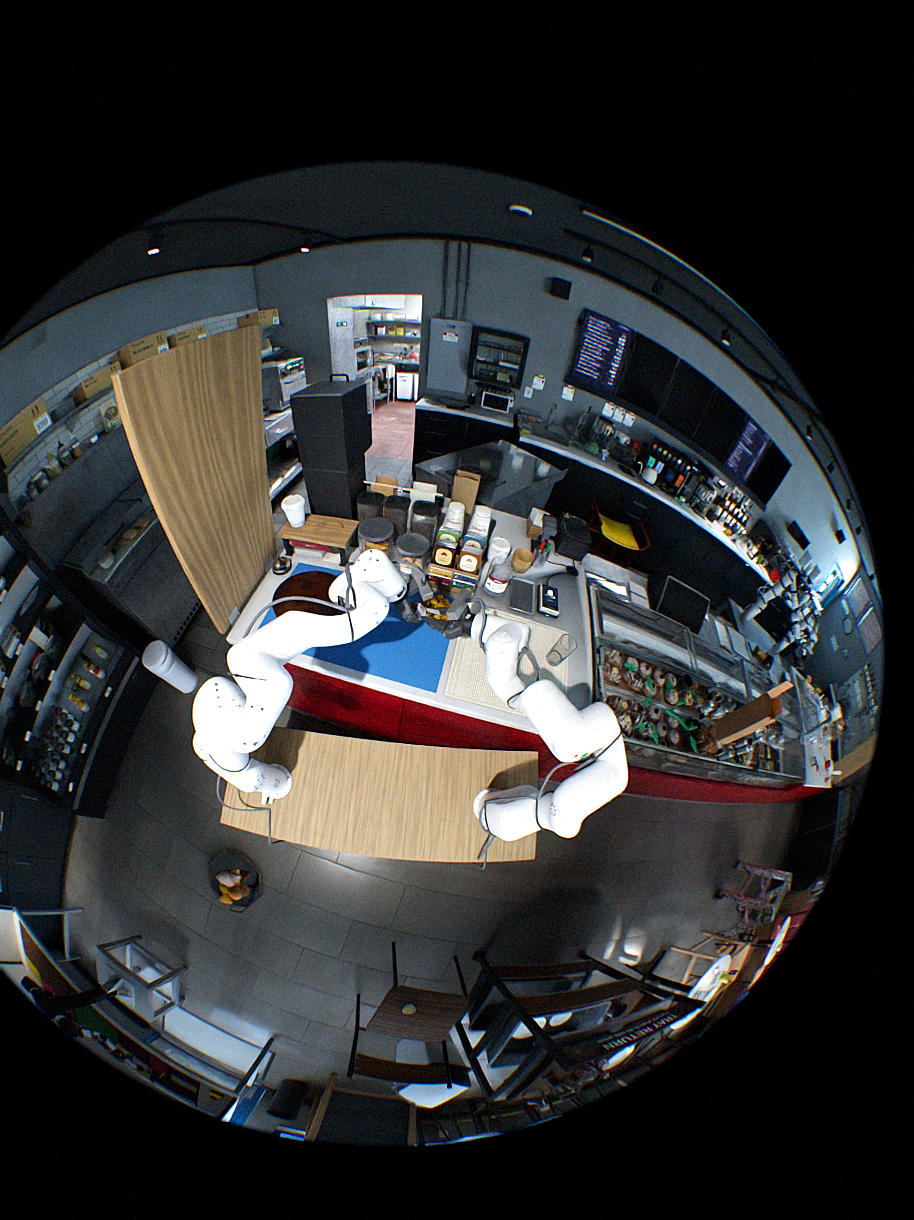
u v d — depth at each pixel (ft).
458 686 3.221
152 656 4.986
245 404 1.936
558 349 4.860
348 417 2.824
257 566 3.714
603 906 3.805
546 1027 1.535
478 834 2.969
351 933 3.964
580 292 2.680
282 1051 2.050
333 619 1.856
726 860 3.380
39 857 2.676
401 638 3.504
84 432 3.240
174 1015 2.028
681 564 6.991
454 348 5.865
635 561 7.956
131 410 0.980
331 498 3.824
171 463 1.581
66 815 3.948
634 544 6.271
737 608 4.680
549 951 3.476
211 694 1.777
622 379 4.517
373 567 2.033
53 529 3.631
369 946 3.829
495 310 4.434
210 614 3.099
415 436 8.201
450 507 3.644
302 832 2.986
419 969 3.550
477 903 4.217
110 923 3.143
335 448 3.110
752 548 4.750
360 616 1.911
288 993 3.126
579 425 6.363
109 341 2.076
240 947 3.601
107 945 2.153
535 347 5.124
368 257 3.360
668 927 2.984
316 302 5.100
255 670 1.594
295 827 3.010
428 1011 2.215
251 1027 2.401
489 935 3.851
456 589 3.752
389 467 10.494
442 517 4.582
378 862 4.672
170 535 1.977
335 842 2.944
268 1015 2.706
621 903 3.743
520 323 4.566
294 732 3.545
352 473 3.527
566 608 3.750
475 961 3.572
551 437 7.007
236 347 1.361
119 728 4.978
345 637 1.939
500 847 2.879
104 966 1.641
